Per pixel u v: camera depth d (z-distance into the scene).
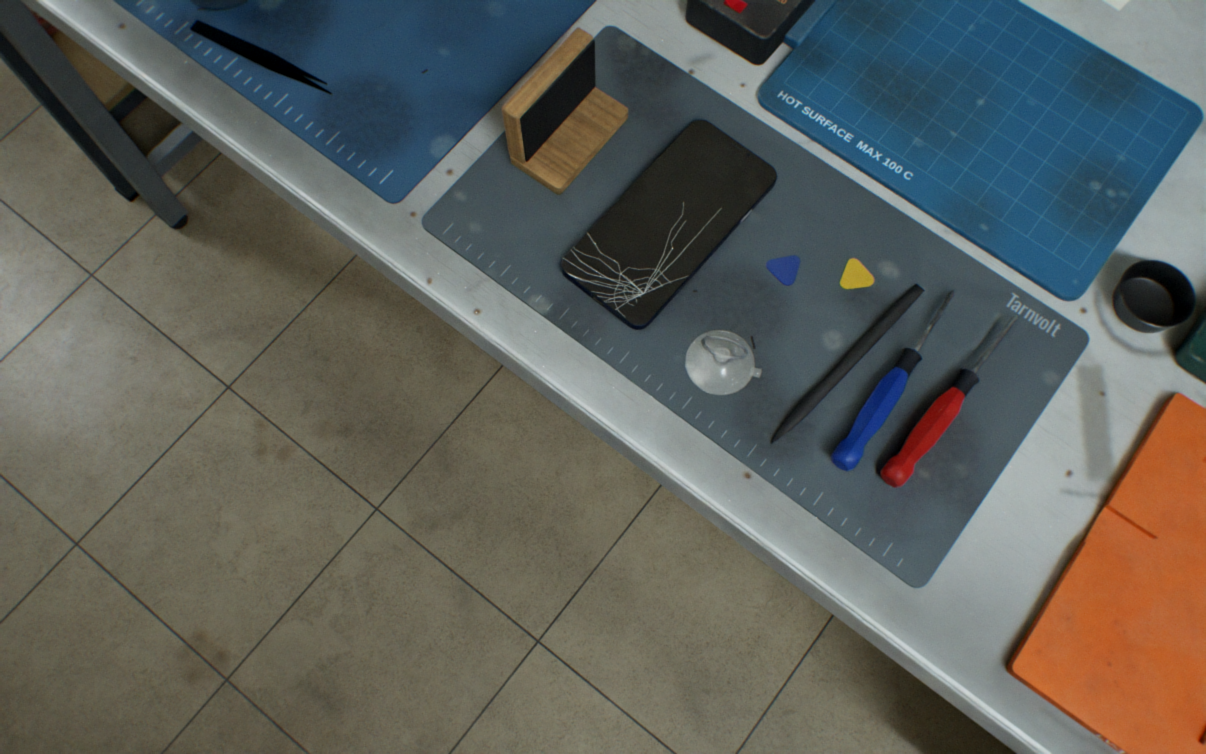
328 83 0.701
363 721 1.322
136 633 1.358
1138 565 0.589
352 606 1.371
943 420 0.605
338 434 1.453
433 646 1.354
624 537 1.405
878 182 0.678
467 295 0.649
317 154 0.684
